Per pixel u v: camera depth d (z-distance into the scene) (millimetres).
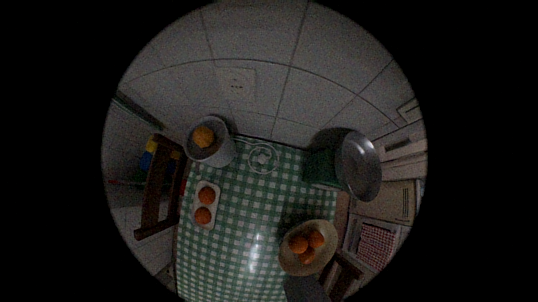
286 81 152
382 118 134
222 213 314
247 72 130
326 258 228
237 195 338
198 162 238
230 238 289
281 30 70
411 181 344
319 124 244
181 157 371
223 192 337
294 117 247
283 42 86
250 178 359
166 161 285
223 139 258
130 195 414
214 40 86
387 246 323
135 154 587
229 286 214
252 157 382
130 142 511
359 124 186
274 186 357
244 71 129
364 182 198
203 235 280
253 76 137
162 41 62
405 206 342
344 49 67
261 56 112
